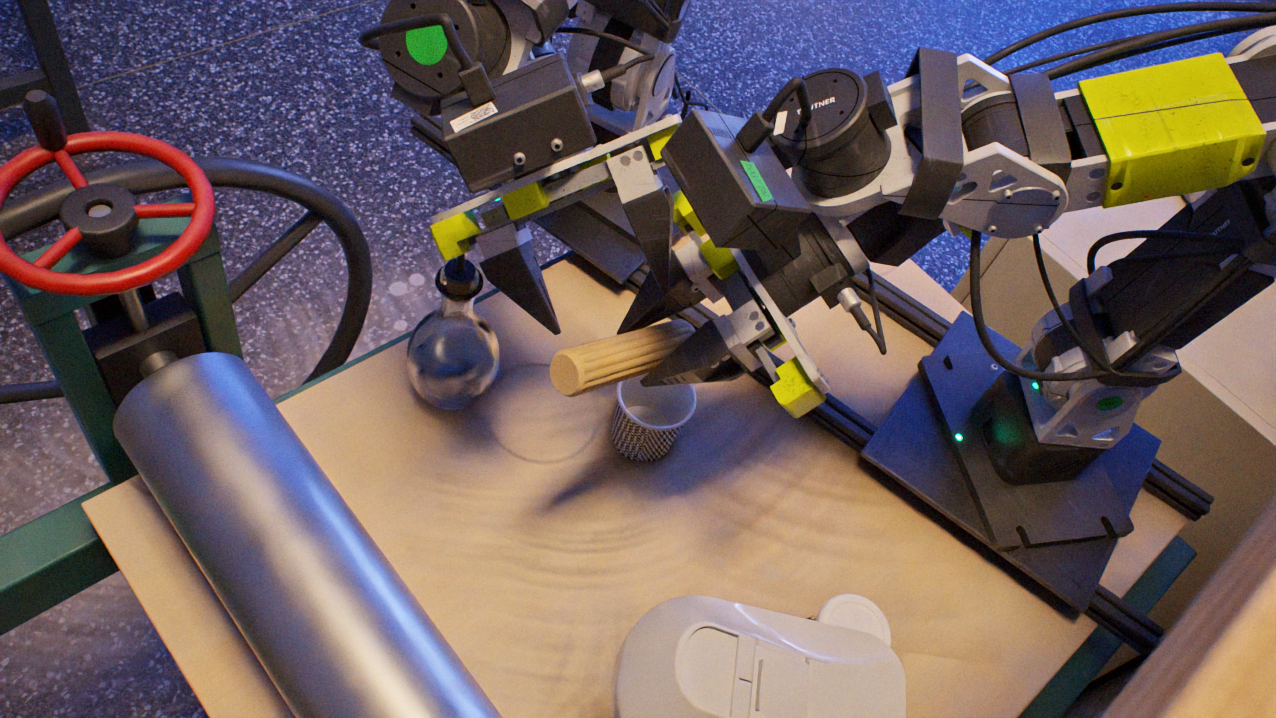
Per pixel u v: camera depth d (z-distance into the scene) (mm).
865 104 515
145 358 649
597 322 852
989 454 806
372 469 730
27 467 1588
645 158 576
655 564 732
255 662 635
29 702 1395
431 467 740
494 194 594
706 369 593
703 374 597
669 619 504
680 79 2497
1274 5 553
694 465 788
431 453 747
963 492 793
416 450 746
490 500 735
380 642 542
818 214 565
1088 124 545
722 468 792
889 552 778
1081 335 693
